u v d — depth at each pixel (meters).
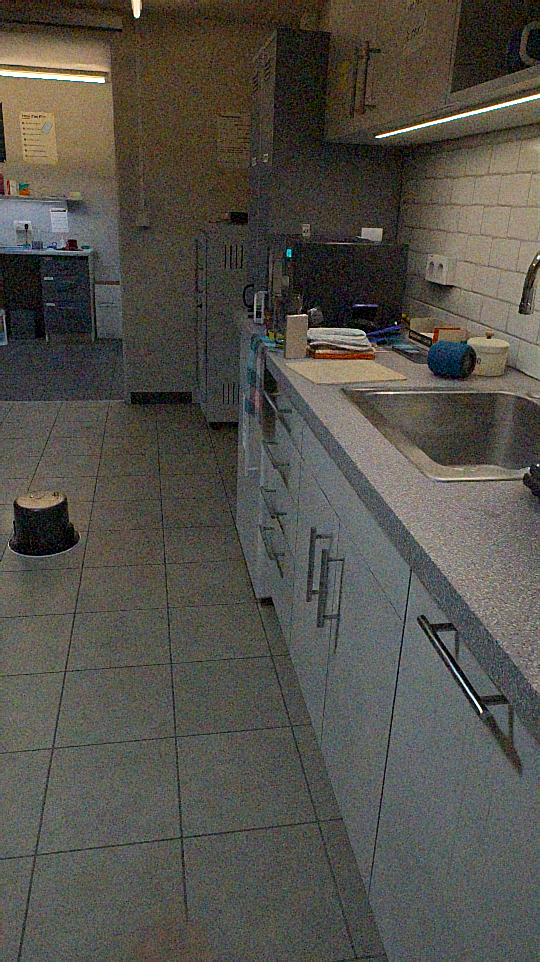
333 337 1.820
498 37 1.353
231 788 1.596
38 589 2.362
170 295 4.312
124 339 4.363
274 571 2.026
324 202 2.452
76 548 2.647
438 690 0.872
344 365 1.691
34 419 4.128
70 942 1.253
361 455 1.099
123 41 3.769
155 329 4.374
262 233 2.600
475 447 1.552
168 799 1.560
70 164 6.262
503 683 0.628
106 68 5.404
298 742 1.741
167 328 4.385
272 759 1.684
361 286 2.076
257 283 2.748
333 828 1.505
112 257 6.618
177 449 3.736
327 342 1.776
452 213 2.071
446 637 0.843
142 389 4.503
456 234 2.048
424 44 1.491
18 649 2.049
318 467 1.462
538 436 1.430
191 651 2.073
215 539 2.763
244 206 4.192
